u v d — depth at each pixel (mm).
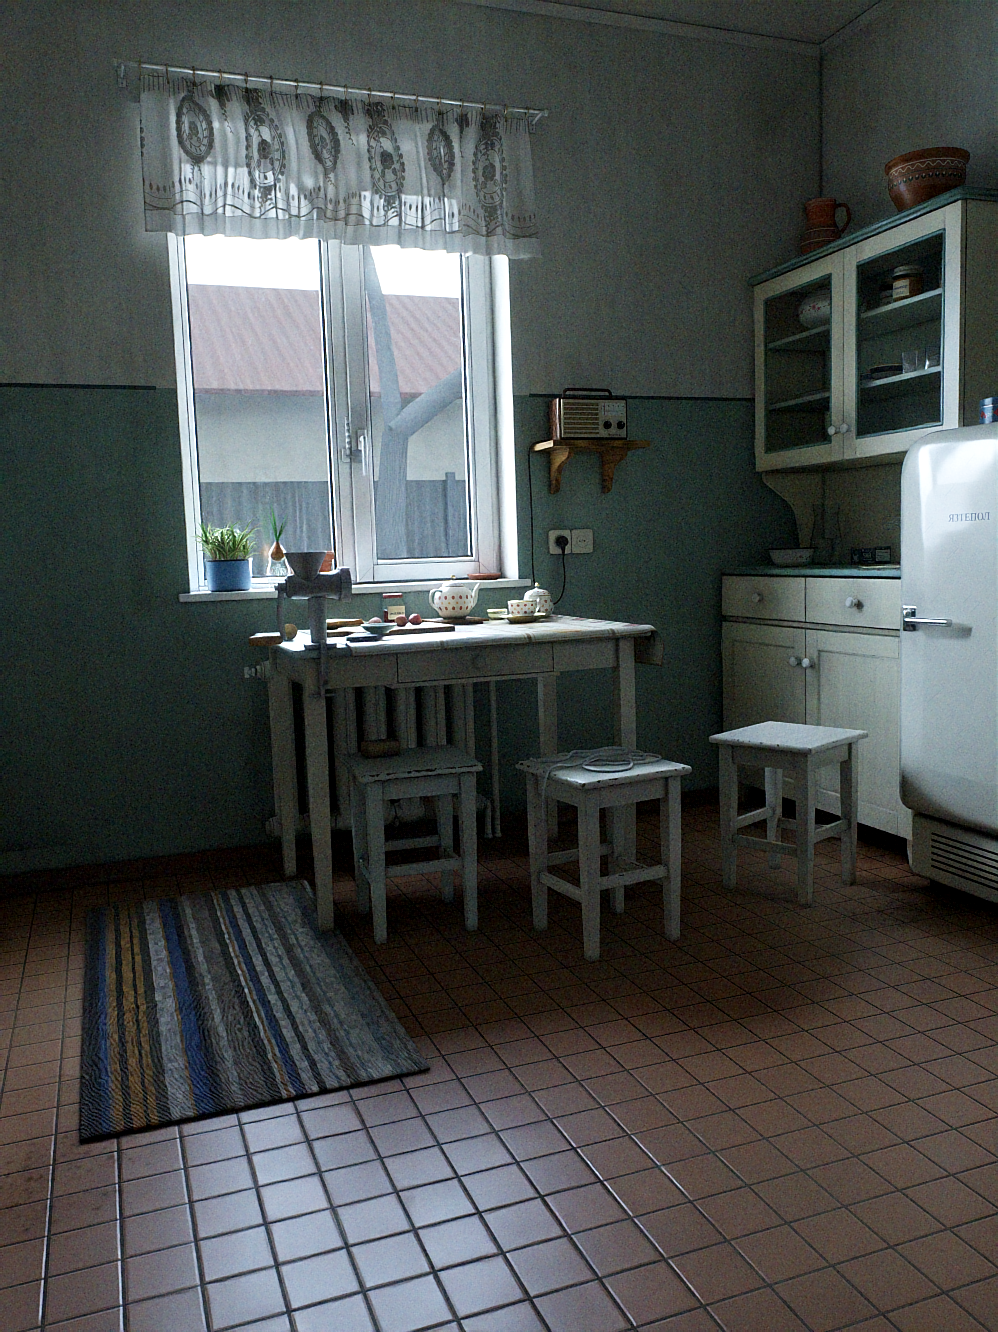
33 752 3215
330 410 3601
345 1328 1364
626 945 2640
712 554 3972
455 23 3461
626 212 3728
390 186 3344
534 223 3532
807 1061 2022
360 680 2759
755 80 3857
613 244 3722
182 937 2779
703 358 3885
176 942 2743
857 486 3869
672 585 3925
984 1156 1695
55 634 3207
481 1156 1742
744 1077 1970
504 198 3517
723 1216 1566
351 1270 1475
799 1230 1528
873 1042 2089
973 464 2611
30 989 2490
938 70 3421
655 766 2619
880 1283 1414
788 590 3568
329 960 2586
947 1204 1576
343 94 3358
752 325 3943
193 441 3456
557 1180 1668
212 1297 1430
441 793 2725
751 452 3990
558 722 3814
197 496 3475
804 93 3932
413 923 2847
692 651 3979
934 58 3433
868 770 3265
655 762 2667
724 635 3953
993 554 2568
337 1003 2336
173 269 3384
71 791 3263
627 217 3731
